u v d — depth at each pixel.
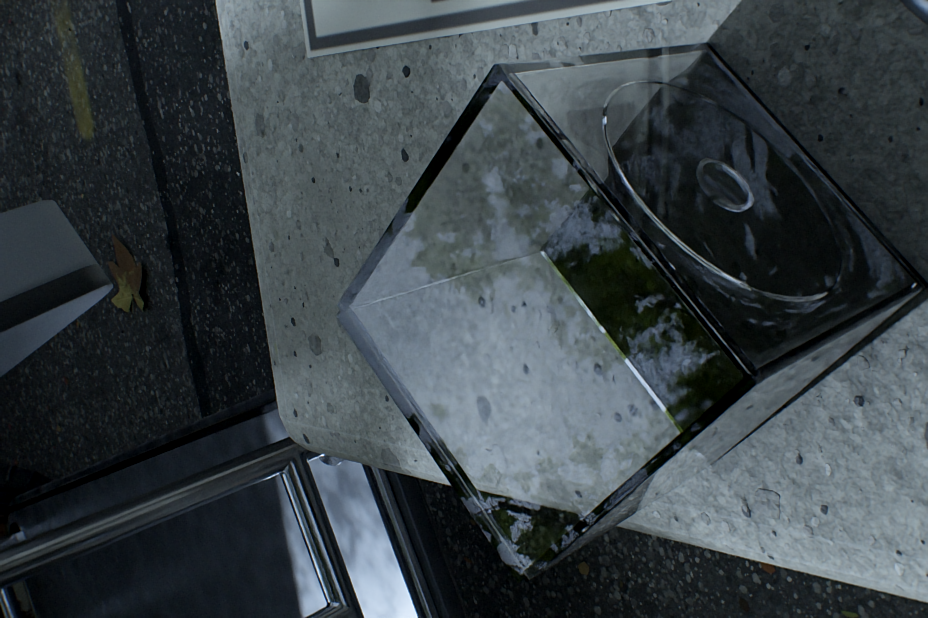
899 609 1.066
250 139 0.387
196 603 1.454
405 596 1.129
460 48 0.309
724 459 0.278
